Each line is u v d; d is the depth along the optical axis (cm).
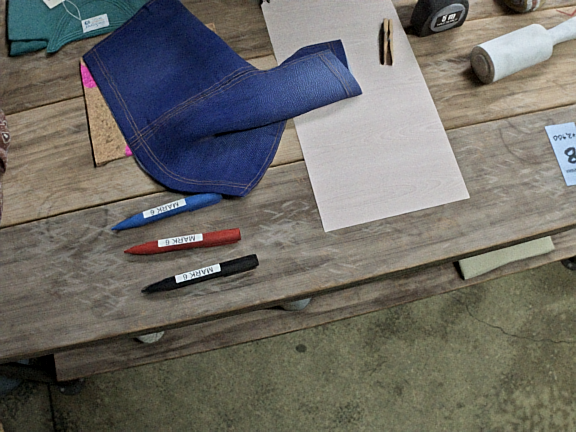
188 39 70.3
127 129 67.9
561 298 149.0
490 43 67.8
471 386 140.9
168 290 60.7
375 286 134.5
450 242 63.6
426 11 69.4
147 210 64.9
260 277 62.1
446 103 70.1
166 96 69.3
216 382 141.6
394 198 65.3
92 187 65.9
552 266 152.3
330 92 67.7
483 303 148.8
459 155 67.5
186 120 65.0
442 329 146.4
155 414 138.5
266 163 66.4
